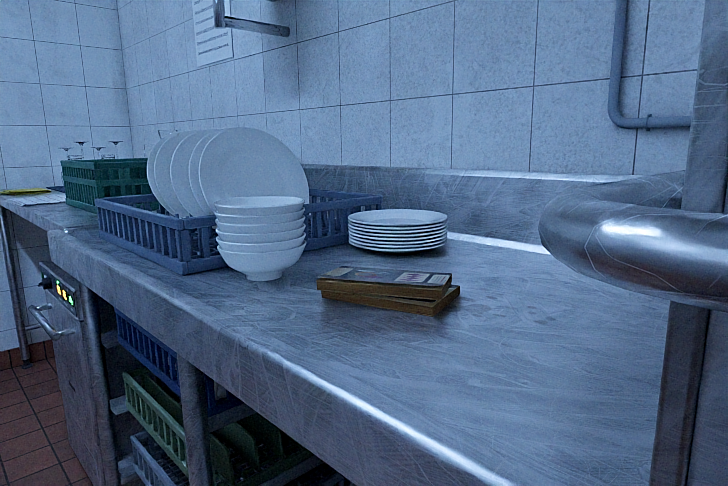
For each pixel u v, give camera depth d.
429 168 1.189
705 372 0.193
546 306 0.668
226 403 0.887
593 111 0.902
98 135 2.598
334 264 0.917
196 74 2.032
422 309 0.636
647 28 0.819
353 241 0.993
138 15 2.385
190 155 1.170
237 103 1.825
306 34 1.472
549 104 0.960
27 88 2.360
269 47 1.622
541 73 0.962
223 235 0.772
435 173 1.165
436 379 0.468
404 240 0.943
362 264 0.914
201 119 2.059
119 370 1.402
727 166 0.180
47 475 1.657
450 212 1.149
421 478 0.333
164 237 0.899
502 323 0.608
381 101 1.288
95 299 1.204
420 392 0.444
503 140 1.045
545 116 0.969
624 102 0.861
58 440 1.854
